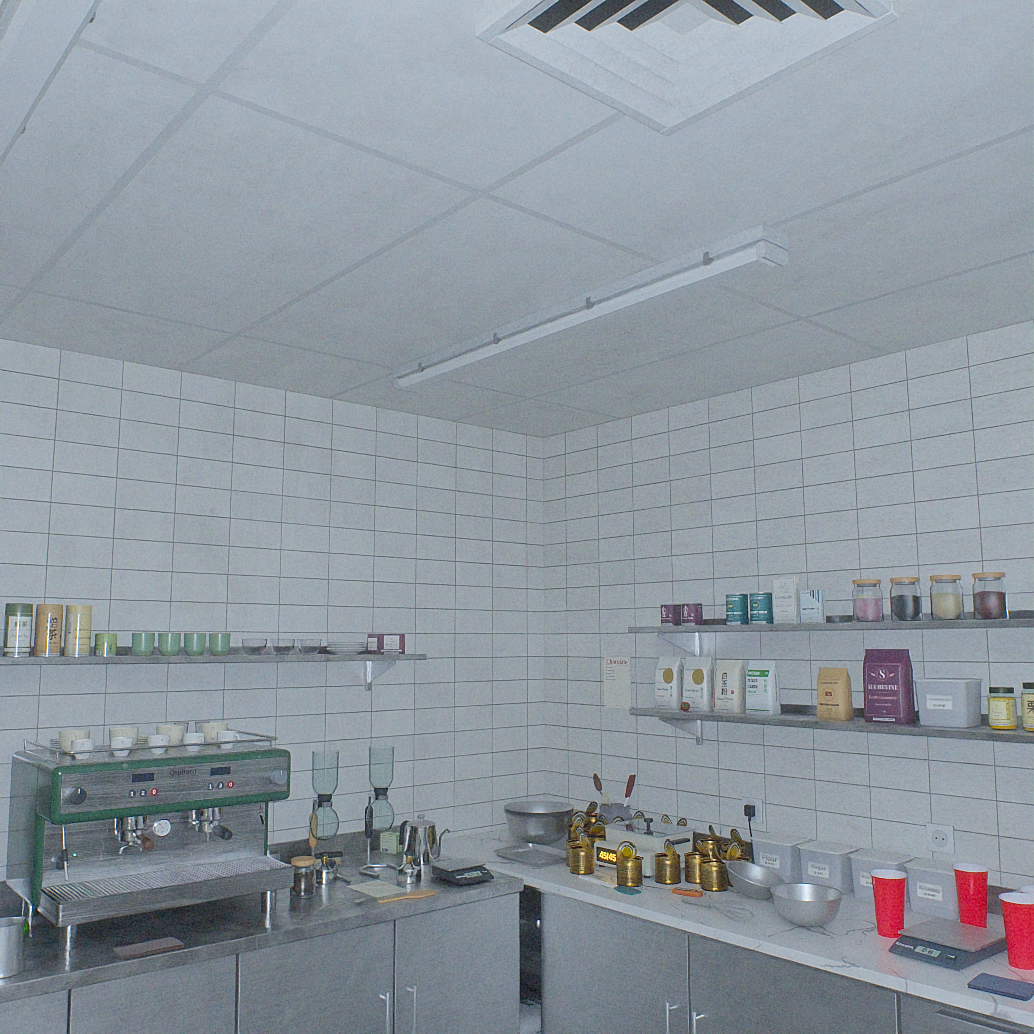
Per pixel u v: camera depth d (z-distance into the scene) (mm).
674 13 1385
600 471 4058
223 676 3257
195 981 2418
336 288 2511
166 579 3163
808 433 3292
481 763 3941
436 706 3824
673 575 3702
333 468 3627
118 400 3119
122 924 2594
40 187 1932
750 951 2484
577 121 1700
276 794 2775
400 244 2233
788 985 2409
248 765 2726
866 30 1401
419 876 3084
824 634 3178
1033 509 2697
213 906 2785
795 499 3310
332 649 3395
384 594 3718
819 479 3244
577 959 2983
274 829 3319
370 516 3713
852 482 3147
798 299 2592
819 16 1370
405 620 3770
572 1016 2978
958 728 2608
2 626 2821
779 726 3279
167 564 3171
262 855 2868
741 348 3031
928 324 2792
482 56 1507
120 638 3045
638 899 2871
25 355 2942
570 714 4070
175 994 2382
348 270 2386
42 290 2507
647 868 3117
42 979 2166
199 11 1390
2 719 2794
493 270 2392
